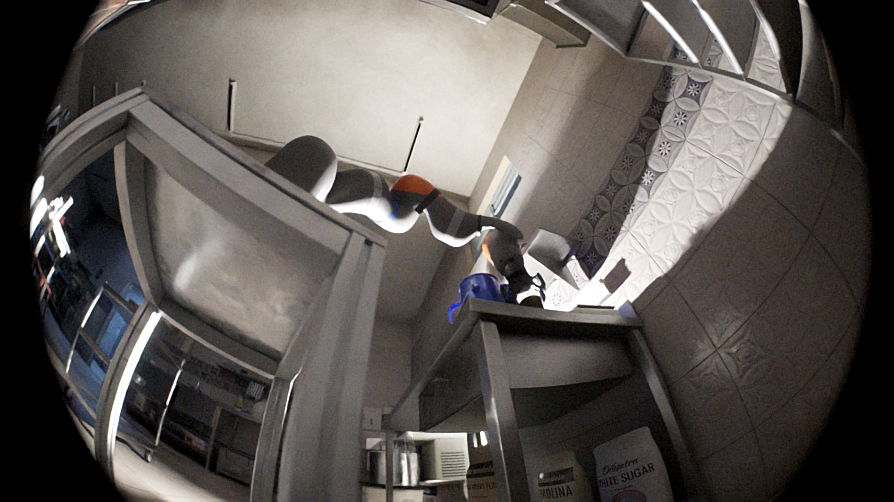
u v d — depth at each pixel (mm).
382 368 3700
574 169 1341
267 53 1823
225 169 165
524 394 494
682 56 625
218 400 2039
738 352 349
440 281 3473
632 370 588
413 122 2549
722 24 229
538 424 820
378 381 3492
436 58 2159
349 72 2144
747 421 218
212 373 2264
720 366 390
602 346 638
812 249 172
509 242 876
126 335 168
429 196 874
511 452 310
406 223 904
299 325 318
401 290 4072
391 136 2618
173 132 129
